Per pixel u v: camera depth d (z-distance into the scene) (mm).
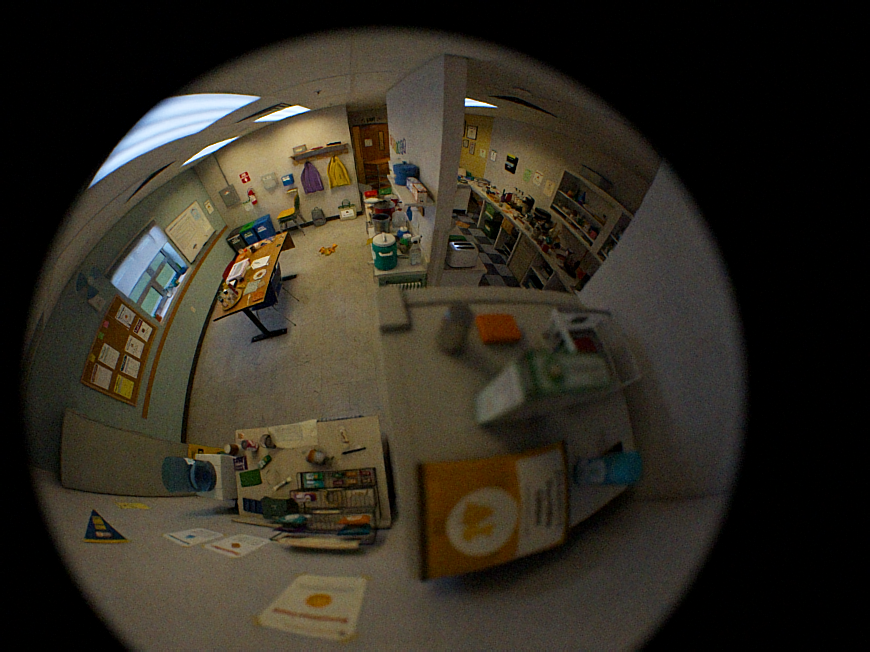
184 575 251
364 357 2341
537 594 211
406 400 417
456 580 376
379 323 458
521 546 259
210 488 1025
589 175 647
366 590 385
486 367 429
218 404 2281
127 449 802
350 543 643
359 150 2776
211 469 1066
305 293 2755
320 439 1178
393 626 236
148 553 242
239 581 339
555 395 207
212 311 2895
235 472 1230
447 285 1755
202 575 295
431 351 448
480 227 3185
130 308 1132
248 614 212
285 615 245
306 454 1078
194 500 1292
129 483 728
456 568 263
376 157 3533
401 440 392
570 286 1634
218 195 2050
